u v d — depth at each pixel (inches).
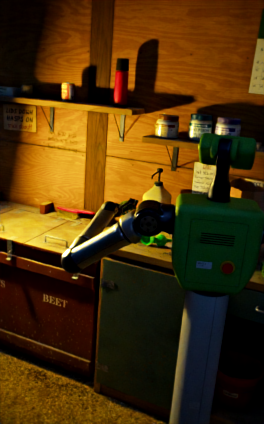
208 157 56.70
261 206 77.05
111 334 88.49
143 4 93.34
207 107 93.11
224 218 53.17
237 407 84.86
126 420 88.50
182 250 55.02
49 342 99.61
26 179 118.38
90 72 102.49
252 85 88.05
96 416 88.97
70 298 93.72
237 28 86.74
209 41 89.58
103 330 89.10
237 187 85.71
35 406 90.42
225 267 54.59
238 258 54.44
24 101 103.63
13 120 115.00
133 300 84.14
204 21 89.01
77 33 101.46
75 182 111.97
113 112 94.65
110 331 88.40
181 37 91.73
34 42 106.82
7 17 108.26
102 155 106.69
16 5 106.35
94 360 97.49
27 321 100.89
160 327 83.08
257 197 76.68
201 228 53.82
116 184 107.09
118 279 84.38
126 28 96.22
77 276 90.05
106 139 105.19
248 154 53.78
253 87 88.06
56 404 91.39
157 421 88.87
